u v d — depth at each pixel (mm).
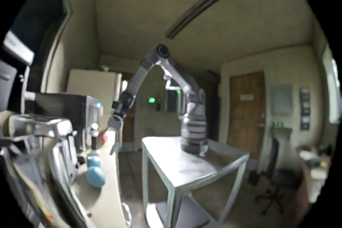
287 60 867
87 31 932
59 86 607
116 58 2328
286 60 888
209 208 853
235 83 2034
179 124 3288
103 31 1355
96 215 120
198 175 344
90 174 209
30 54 55
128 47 1999
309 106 511
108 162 382
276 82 1163
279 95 1079
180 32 1496
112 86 983
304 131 582
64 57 590
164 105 3021
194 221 538
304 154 330
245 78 1798
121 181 1326
